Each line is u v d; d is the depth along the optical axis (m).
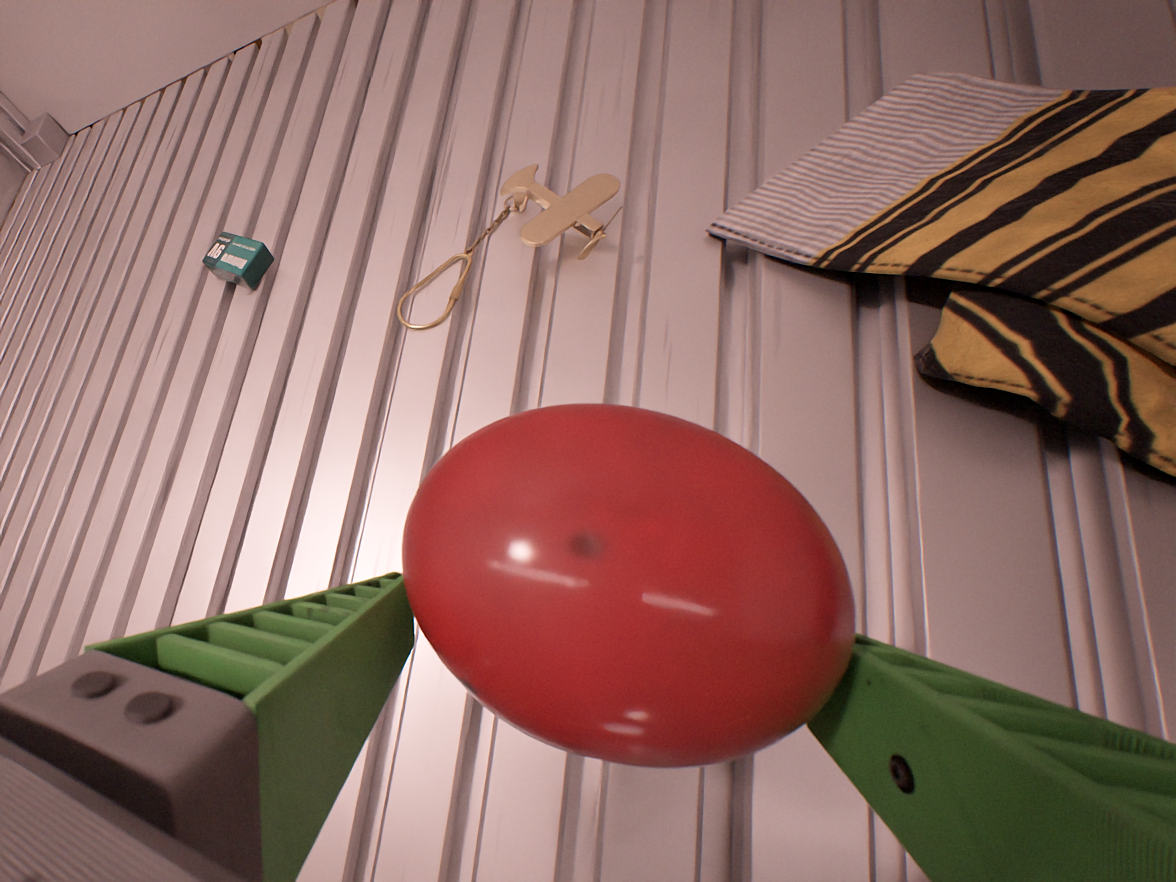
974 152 0.145
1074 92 0.139
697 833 0.133
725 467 0.058
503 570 0.063
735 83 0.208
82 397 0.387
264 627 0.070
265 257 0.304
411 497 0.209
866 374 0.155
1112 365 0.113
